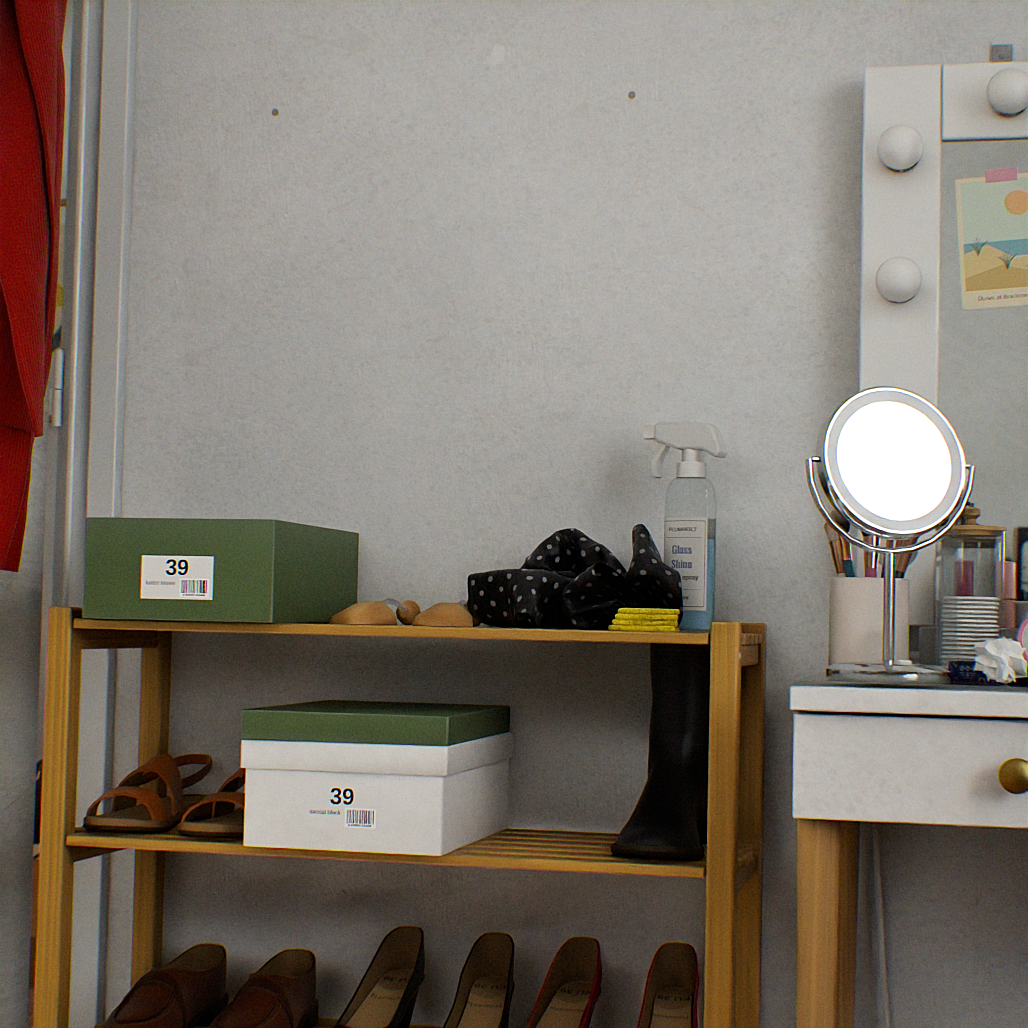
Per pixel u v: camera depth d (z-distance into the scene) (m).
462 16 2.379
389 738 2.012
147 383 2.444
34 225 2.144
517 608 2.120
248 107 2.434
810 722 1.806
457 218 2.366
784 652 2.251
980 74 2.183
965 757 1.774
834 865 1.822
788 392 2.267
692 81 2.312
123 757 2.423
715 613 2.271
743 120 2.296
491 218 2.357
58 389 2.465
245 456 2.410
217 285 2.430
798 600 2.251
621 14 2.335
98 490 2.422
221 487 2.414
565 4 2.351
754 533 2.267
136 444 2.442
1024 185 2.173
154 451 2.437
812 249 2.270
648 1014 2.144
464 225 2.364
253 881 2.377
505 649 2.324
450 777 2.028
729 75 2.302
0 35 2.158
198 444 2.424
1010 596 2.100
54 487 5.125
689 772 2.125
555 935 2.292
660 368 2.301
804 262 2.271
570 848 2.095
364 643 2.363
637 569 2.143
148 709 2.363
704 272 2.296
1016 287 2.169
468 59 2.374
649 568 2.138
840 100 2.272
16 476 2.170
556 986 2.213
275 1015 2.137
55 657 2.123
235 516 2.408
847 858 2.157
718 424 2.283
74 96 2.481
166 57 2.462
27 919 2.415
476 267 2.358
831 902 1.819
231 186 2.433
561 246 2.336
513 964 2.228
